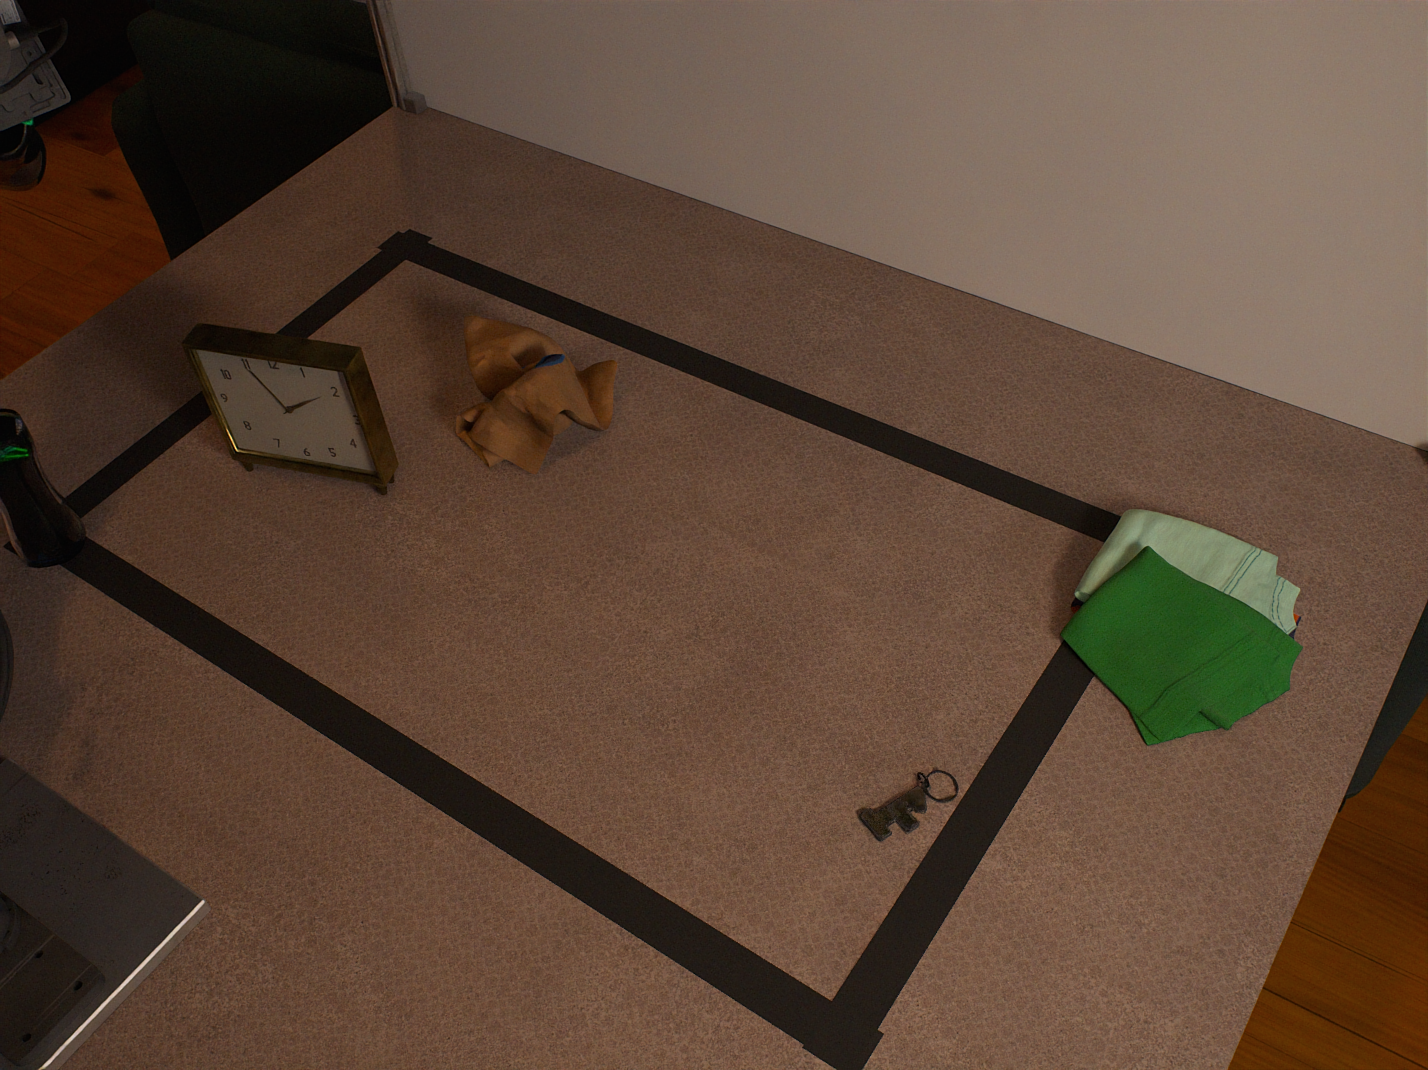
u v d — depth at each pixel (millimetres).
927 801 979
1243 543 1080
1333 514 1136
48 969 905
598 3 1384
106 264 2948
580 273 1412
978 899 927
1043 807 971
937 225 1321
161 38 1986
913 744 1011
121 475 1251
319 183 1550
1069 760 995
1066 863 941
